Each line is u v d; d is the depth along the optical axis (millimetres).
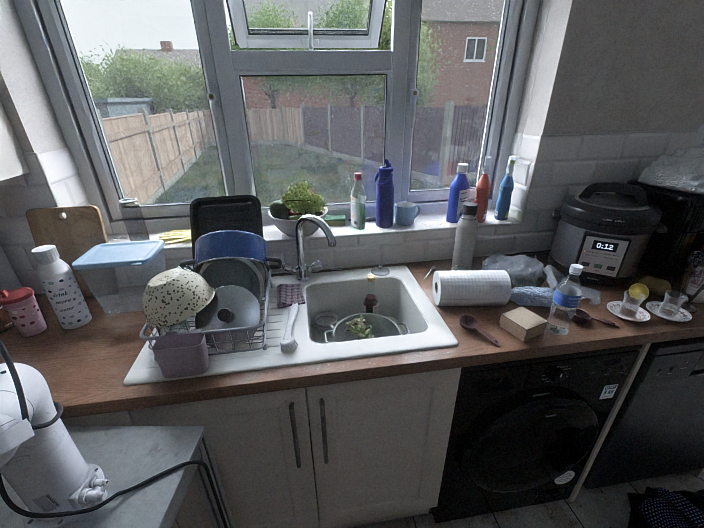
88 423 863
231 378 876
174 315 867
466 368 990
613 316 1090
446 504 1310
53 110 1189
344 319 1226
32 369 573
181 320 873
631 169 1435
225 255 1012
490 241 1486
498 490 1238
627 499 1453
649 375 1100
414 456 1144
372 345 970
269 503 1137
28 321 1025
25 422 498
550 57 1242
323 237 1356
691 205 1159
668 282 1178
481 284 1094
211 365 908
